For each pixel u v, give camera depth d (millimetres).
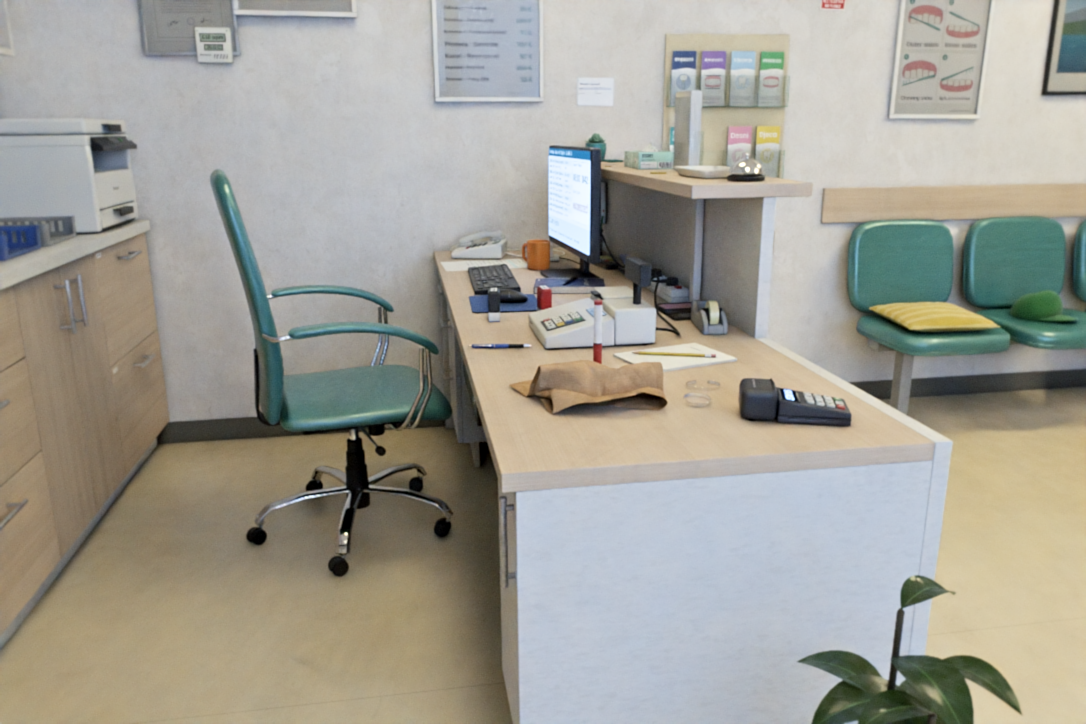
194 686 1900
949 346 3208
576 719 1305
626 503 1221
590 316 1896
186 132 3102
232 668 1963
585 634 1267
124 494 2911
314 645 2049
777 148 3461
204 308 3276
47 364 2241
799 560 1296
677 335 1955
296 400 2401
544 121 3305
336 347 3402
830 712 1054
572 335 1828
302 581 2341
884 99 3511
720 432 1329
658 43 3299
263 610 2200
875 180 3598
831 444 1276
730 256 2049
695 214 2206
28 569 2072
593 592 1250
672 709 1330
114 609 2209
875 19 3416
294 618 2163
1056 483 2948
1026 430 3465
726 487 1241
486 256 3113
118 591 2295
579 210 2522
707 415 1409
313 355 3395
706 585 1280
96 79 3007
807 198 3568
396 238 3328
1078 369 4013
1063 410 3705
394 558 2463
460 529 2640
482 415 1441
